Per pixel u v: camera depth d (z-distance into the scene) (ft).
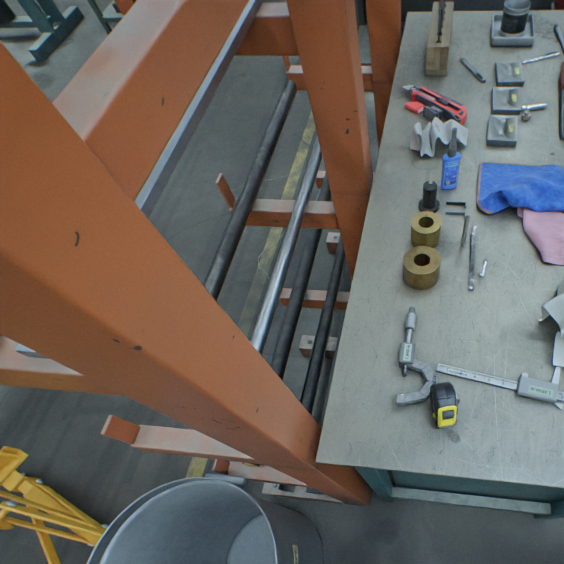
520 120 2.632
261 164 3.028
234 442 1.452
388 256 2.169
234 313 5.753
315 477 2.238
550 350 1.859
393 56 3.512
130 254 0.636
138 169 0.738
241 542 4.342
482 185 2.355
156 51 0.756
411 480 3.536
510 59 2.960
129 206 0.625
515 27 2.992
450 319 1.966
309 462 1.802
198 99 1.458
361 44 7.738
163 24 0.772
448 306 2.001
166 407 1.057
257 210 2.961
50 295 0.530
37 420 5.158
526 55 2.973
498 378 1.794
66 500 4.268
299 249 6.239
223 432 1.295
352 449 1.699
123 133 0.697
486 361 1.852
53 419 5.152
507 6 3.006
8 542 4.495
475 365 1.846
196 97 1.465
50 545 3.931
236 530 4.306
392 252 2.180
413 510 4.413
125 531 2.762
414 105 2.728
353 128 2.224
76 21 10.010
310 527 4.083
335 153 2.386
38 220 0.485
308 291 4.101
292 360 5.351
